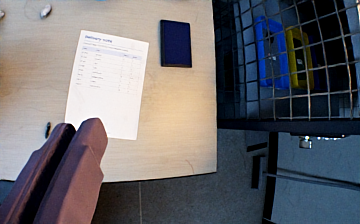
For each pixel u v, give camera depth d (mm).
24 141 371
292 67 660
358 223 932
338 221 1041
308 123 368
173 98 492
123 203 1316
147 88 471
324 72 773
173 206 1441
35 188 95
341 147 1110
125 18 457
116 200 1301
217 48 950
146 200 1373
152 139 471
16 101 367
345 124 285
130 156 452
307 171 1379
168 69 490
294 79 654
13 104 364
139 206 1354
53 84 398
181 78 501
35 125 381
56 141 127
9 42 358
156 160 473
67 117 406
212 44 537
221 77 929
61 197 84
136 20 466
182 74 503
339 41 1052
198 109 515
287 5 710
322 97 766
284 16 692
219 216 1579
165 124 483
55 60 400
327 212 1134
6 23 353
